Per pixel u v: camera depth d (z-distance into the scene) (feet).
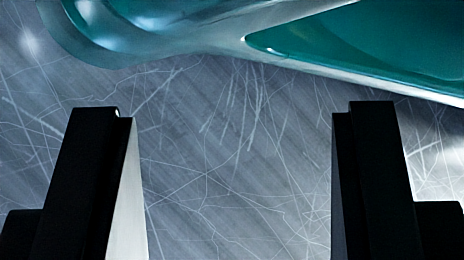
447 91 1.287
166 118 1.451
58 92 1.391
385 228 0.368
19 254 0.406
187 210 1.466
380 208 0.377
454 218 0.420
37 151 1.382
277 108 1.515
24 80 1.373
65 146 0.415
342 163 0.409
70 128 0.427
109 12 1.189
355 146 0.415
